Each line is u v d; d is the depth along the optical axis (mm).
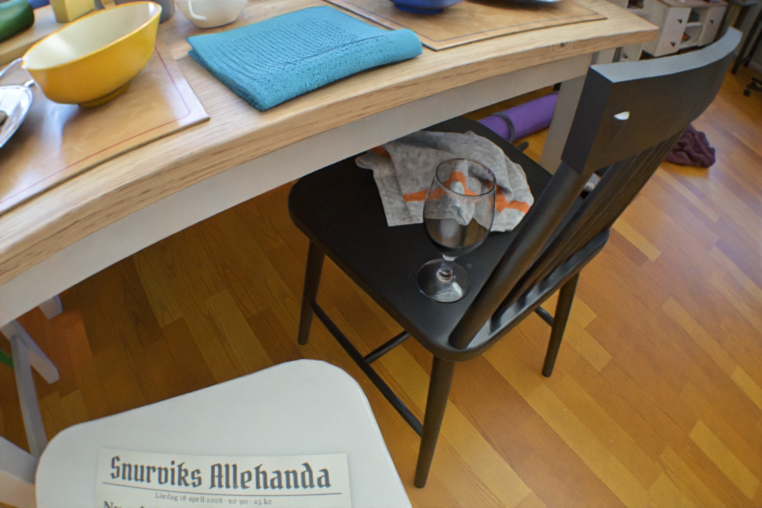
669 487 800
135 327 1034
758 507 741
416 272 606
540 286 599
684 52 2764
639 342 1069
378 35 366
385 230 654
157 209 360
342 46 346
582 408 950
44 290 321
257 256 1206
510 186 663
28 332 981
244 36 392
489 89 534
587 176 275
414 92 376
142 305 1079
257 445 443
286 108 322
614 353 1047
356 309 1111
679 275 1229
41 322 1008
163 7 446
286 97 317
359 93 342
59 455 396
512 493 824
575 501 804
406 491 827
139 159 280
